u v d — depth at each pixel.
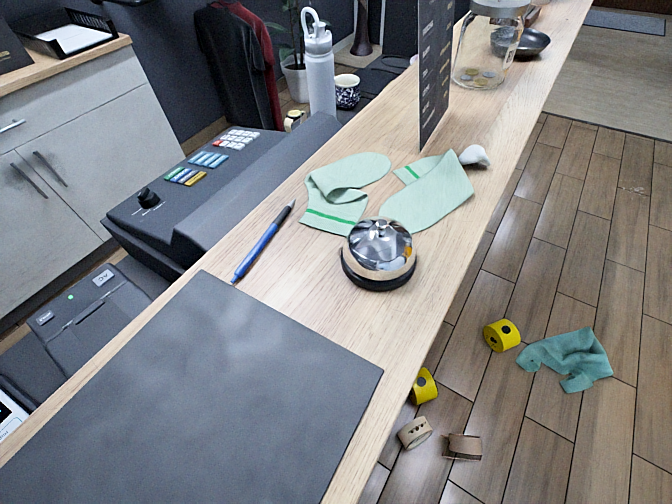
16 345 0.572
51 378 0.534
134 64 1.389
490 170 0.453
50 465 0.250
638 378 1.217
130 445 0.256
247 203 0.450
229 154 0.647
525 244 1.627
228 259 0.372
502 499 1.012
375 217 0.348
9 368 0.546
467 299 1.447
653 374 1.224
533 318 1.380
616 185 1.870
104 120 1.379
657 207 1.753
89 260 1.619
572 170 1.964
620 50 2.978
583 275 1.504
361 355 0.298
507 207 1.792
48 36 1.307
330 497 0.234
